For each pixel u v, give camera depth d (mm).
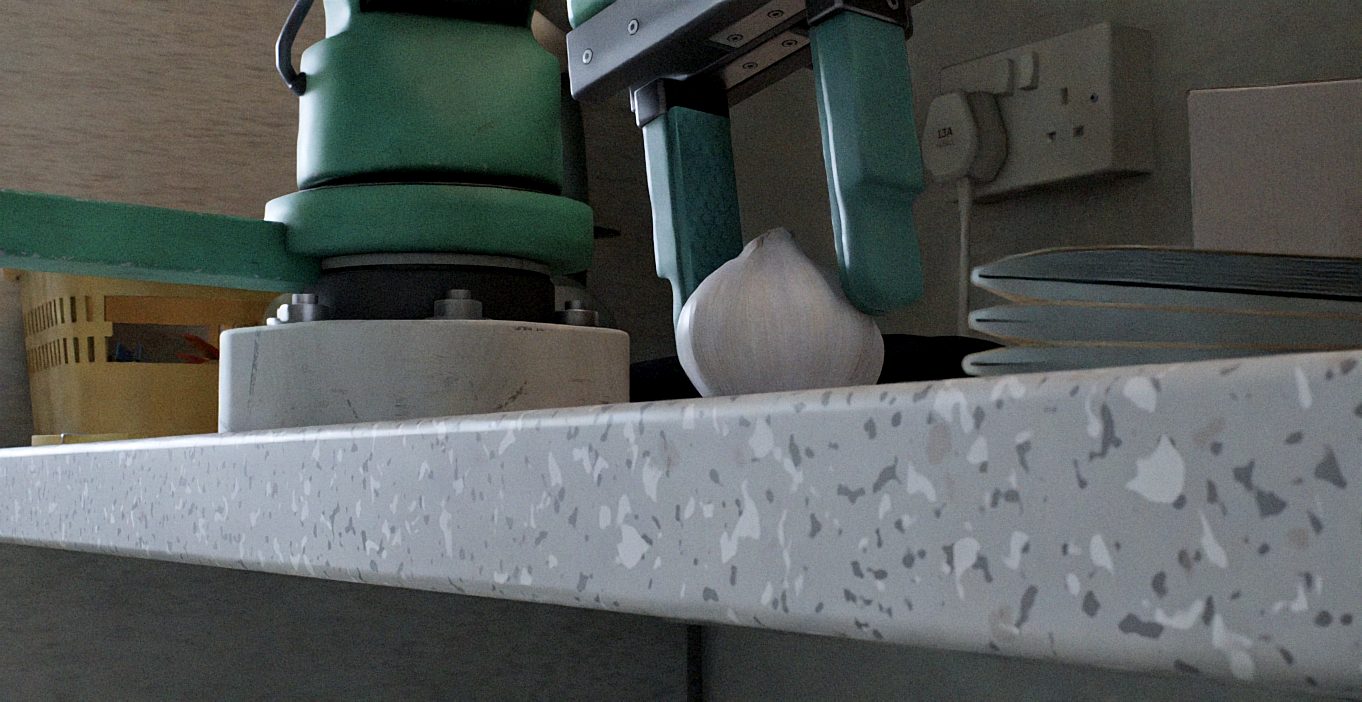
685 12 481
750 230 1387
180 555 540
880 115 450
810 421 282
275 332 710
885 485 266
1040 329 275
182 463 540
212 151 1236
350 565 432
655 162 504
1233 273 266
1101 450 231
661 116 504
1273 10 982
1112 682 1061
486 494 374
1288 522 206
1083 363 275
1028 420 242
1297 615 205
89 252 669
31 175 1171
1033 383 243
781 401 290
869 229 441
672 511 314
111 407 997
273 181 1258
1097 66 1040
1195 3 1028
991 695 1146
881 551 267
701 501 307
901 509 263
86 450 630
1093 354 273
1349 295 262
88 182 1190
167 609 1178
